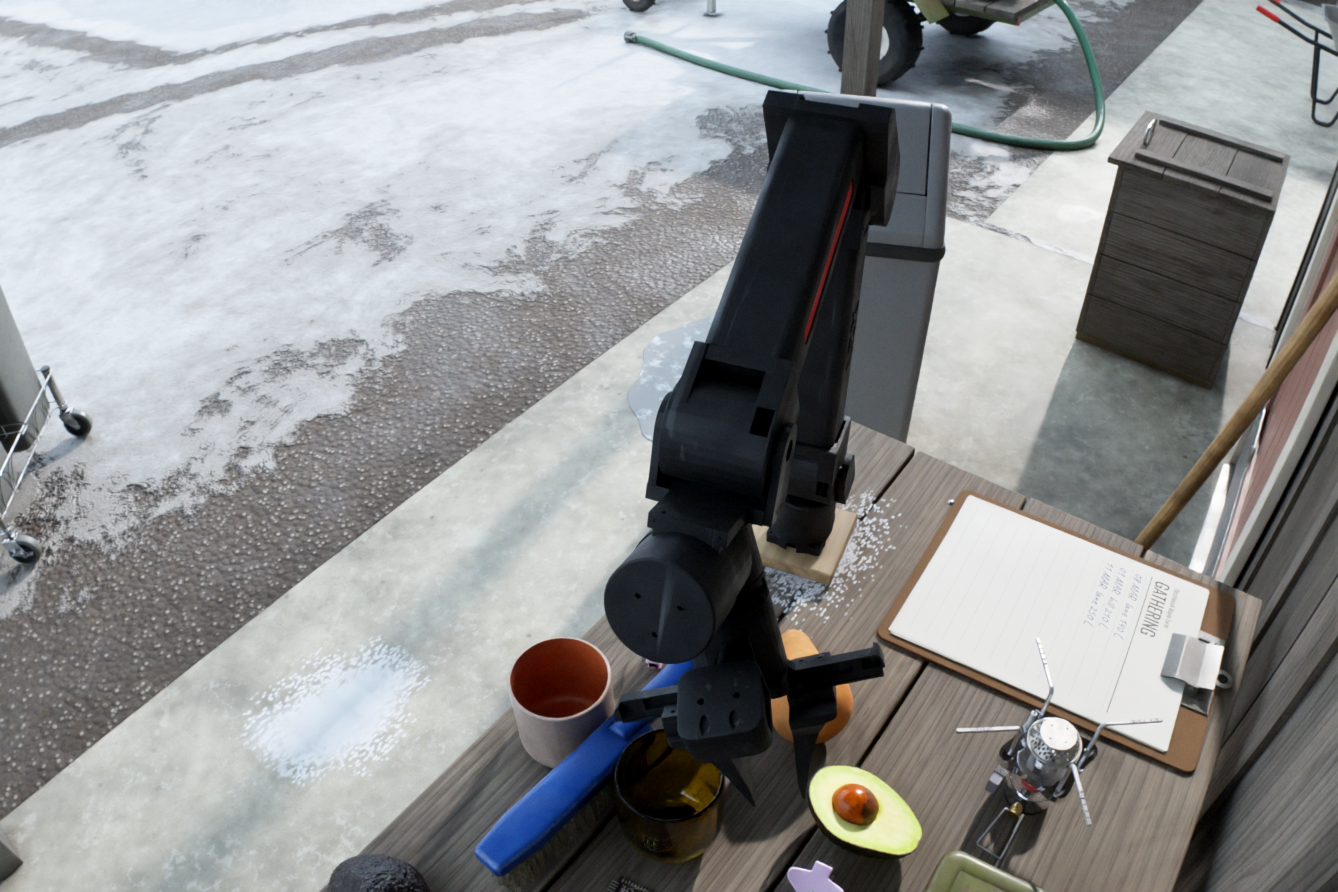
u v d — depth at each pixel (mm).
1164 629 825
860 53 2955
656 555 478
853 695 787
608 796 715
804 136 591
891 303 1837
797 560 887
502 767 733
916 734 756
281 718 1665
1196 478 1063
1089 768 723
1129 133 2393
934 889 592
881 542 925
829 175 574
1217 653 789
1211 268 2249
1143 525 2055
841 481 811
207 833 1472
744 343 531
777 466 514
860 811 654
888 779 724
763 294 543
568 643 740
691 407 513
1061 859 662
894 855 644
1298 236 3229
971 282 2875
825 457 786
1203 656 791
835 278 697
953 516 948
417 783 1574
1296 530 991
